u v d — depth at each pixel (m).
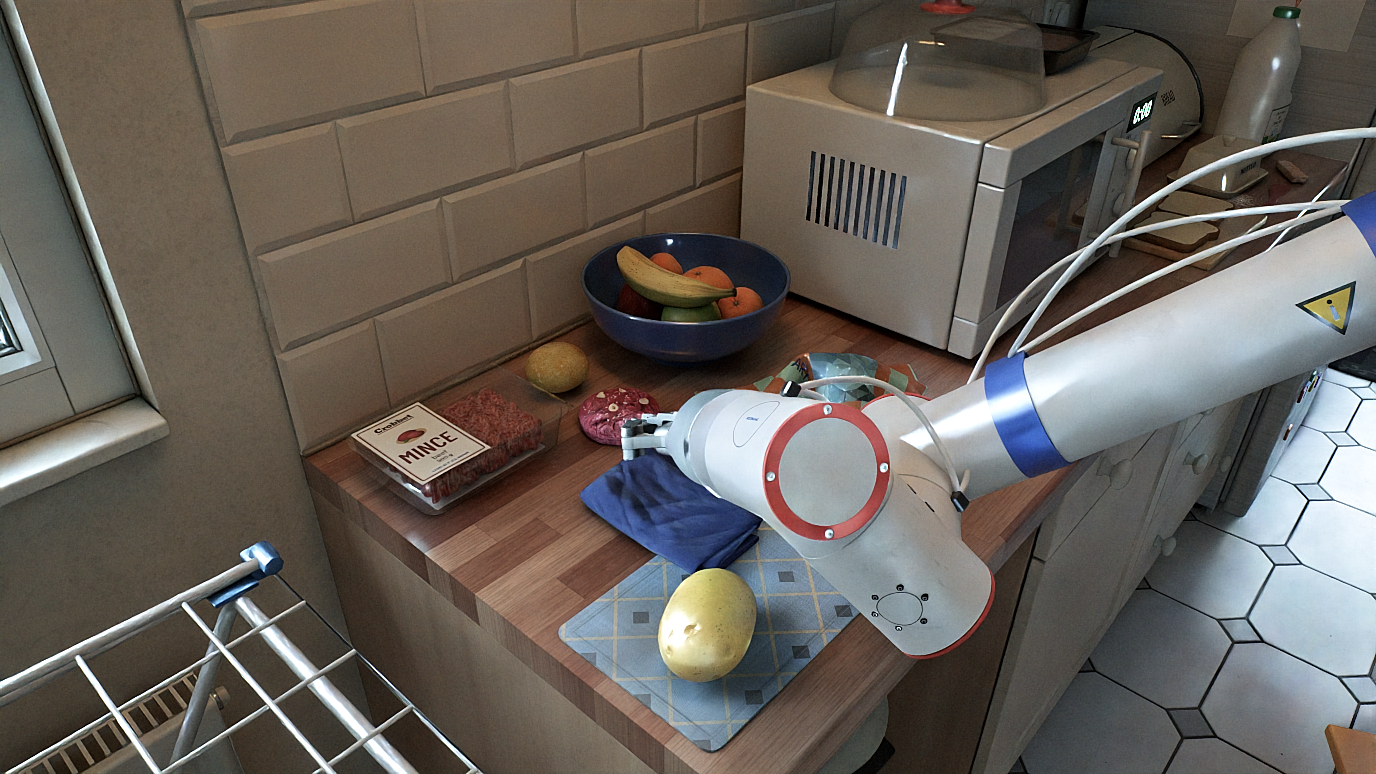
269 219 0.836
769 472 0.518
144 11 0.709
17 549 0.785
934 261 1.075
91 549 0.833
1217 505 2.311
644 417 0.814
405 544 0.857
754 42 1.246
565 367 1.021
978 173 0.999
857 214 1.121
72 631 0.848
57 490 0.792
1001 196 0.987
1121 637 1.947
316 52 0.811
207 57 0.748
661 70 1.135
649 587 0.796
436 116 0.925
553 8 0.982
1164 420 0.581
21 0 0.650
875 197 1.094
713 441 0.600
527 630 0.758
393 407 1.022
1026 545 1.122
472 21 0.915
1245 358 0.545
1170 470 1.607
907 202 1.068
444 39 0.900
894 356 1.131
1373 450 2.511
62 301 0.777
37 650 0.830
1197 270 1.340
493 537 0.853
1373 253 0.510
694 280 1.038
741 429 0.565
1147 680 1.852
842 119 1.082
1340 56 1.721
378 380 0.991
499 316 1.086
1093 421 0.587
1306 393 2.230
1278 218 1.508
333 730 1.145
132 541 0.860
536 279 1.109
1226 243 0.582
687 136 1.215
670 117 1.178
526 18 0.961
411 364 1.016
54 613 0.829
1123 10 1.938
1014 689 1.271
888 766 1.479
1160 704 1.803
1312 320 0.526
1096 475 1.149
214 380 0.862
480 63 0.940
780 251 1.228
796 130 1.133
